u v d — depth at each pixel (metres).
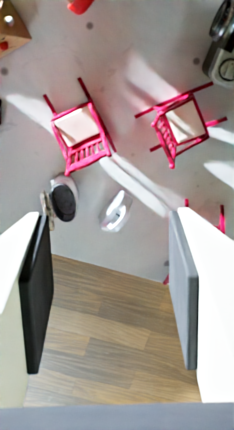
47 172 0.654
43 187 0.660
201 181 0.660
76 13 0.573
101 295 1.537
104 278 1.520
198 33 0.604
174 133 0.607
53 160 0.649
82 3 0.560
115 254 0.690
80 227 0.677
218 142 0.644
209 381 0.090
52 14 0.596
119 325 1.568
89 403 1.655
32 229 0.116
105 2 0.593
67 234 0.680
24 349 0.102
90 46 0.608
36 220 0.122
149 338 1.583
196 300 0.098
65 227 0.677
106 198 0.665
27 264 0.103
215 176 0.658
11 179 0.657
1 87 0.621
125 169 0.654
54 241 0.683
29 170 0.653
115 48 0.609
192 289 0.098
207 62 0.590
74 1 0.561
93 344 1.588
